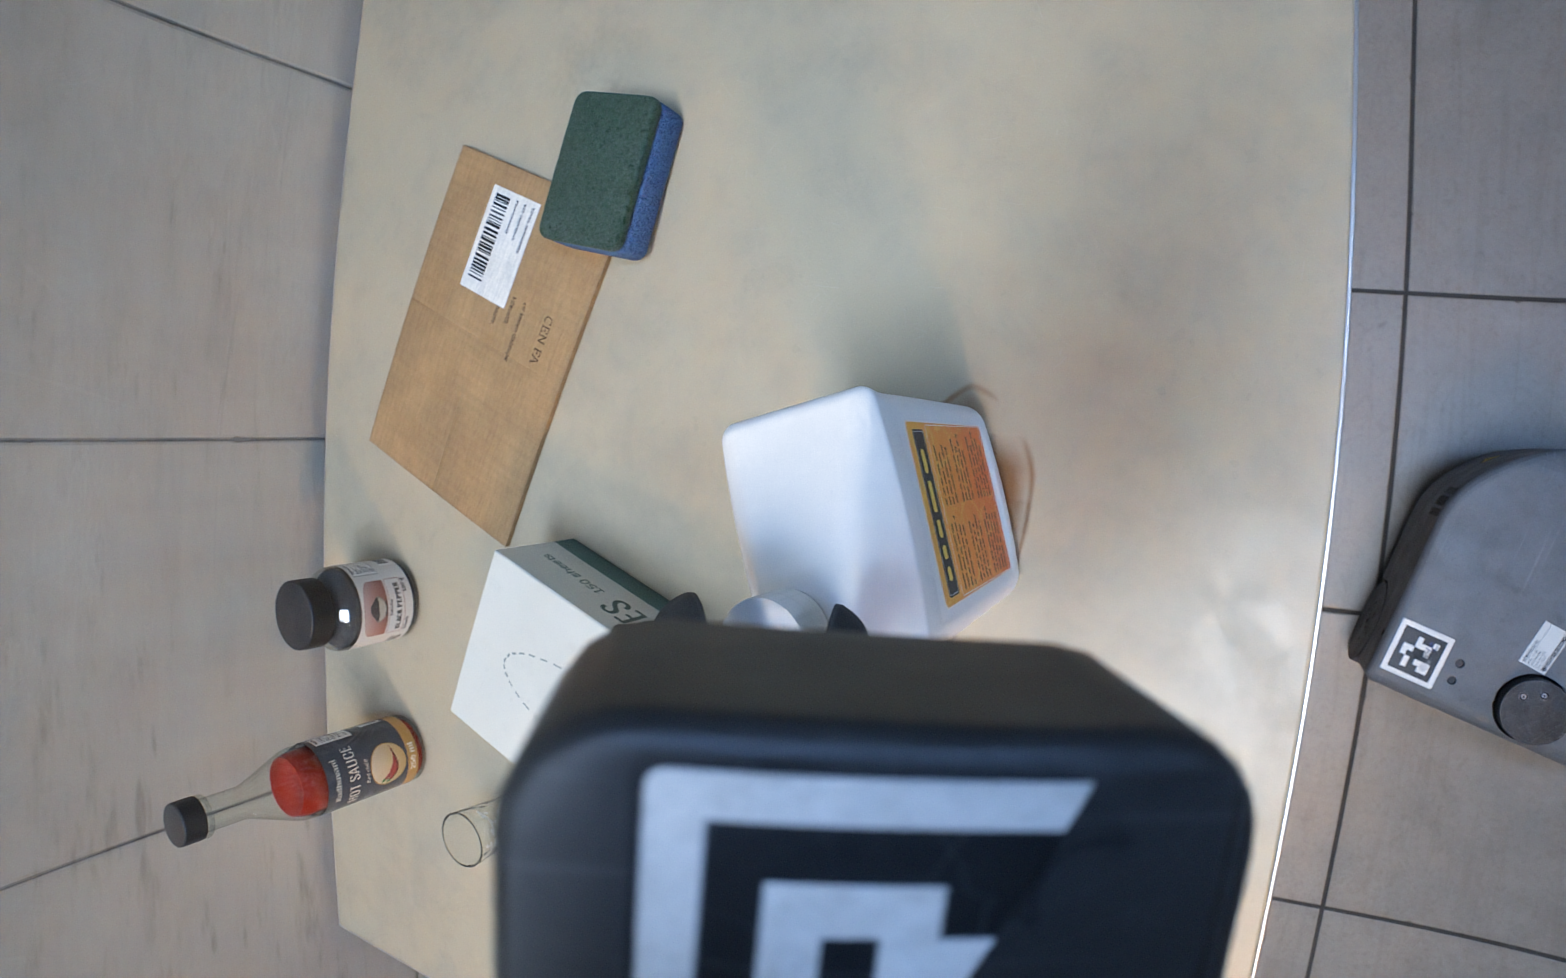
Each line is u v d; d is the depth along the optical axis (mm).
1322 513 382
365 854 685
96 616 534
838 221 482
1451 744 963
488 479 593
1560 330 903
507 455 584
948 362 458
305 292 666
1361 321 1001
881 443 309
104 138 511
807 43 486
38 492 497
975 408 452
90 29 497
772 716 53
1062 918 56
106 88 509
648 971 53
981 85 444
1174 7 401
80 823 530
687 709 53
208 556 608
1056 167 430
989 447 436
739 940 53
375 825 676
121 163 523
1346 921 1015
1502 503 810
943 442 371
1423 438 974
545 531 578
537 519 580
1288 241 384
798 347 494
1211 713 405
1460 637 830
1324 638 1029
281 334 651
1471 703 825
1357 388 1006
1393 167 975
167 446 573
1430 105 952
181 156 558
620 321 546
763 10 498
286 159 634
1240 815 56
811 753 52
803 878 53
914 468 331
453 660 622
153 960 577
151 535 566
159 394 564
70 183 497
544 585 486
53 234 492
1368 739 1006
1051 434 436
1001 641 77
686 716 52
